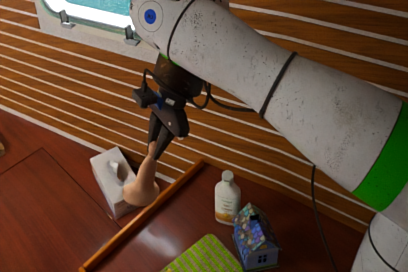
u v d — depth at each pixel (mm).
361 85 489
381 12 843
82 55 1450
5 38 1668
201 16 564
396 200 441
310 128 484
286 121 506
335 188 1091
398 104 470
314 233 1104
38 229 1370
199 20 561
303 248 1071
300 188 1167
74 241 1321
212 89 1196
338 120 468
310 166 1114
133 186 828
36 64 1628
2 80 1825
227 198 1098
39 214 1420
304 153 510
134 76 1352
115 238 1105
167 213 1193
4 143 1737
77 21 1381
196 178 1293
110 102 1478
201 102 1241
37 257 1285
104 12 1382
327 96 482
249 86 531
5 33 1660
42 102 1732
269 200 1203
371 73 904
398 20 826
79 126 1652
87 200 1454
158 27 584
